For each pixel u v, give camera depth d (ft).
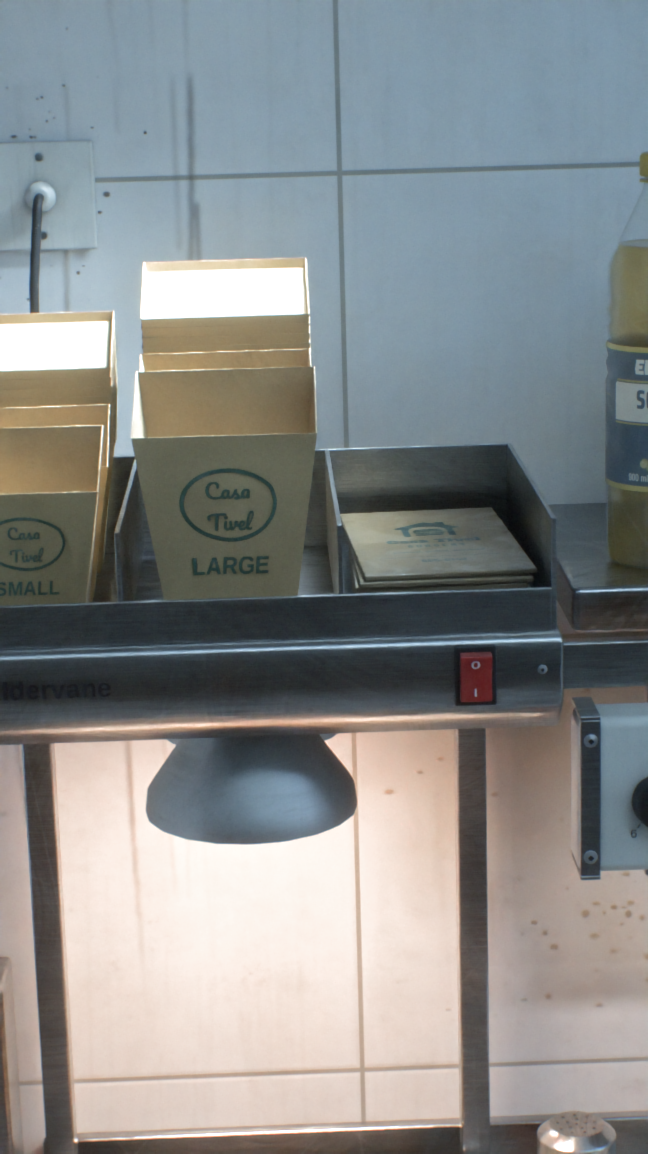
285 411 4.296
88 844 5.739
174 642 4.146
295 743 4.455
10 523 4.152
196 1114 5.929
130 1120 5.927
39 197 5.235
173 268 4.711
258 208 5.369
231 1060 5.895
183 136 5.323
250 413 4.296
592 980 5.872
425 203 5.378
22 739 4.205
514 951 5.848
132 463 4.829
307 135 5.331
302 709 4.156
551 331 5.462
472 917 5.550
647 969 5.872
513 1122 5.895
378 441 5.513
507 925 5.830
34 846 5.469
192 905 5.788
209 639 4.147
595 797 4.255
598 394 5.503
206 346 4.552
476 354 5.470
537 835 5.773
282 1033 5.882
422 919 5.818
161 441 4.109
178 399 4.290
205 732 4.212
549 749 5.718
